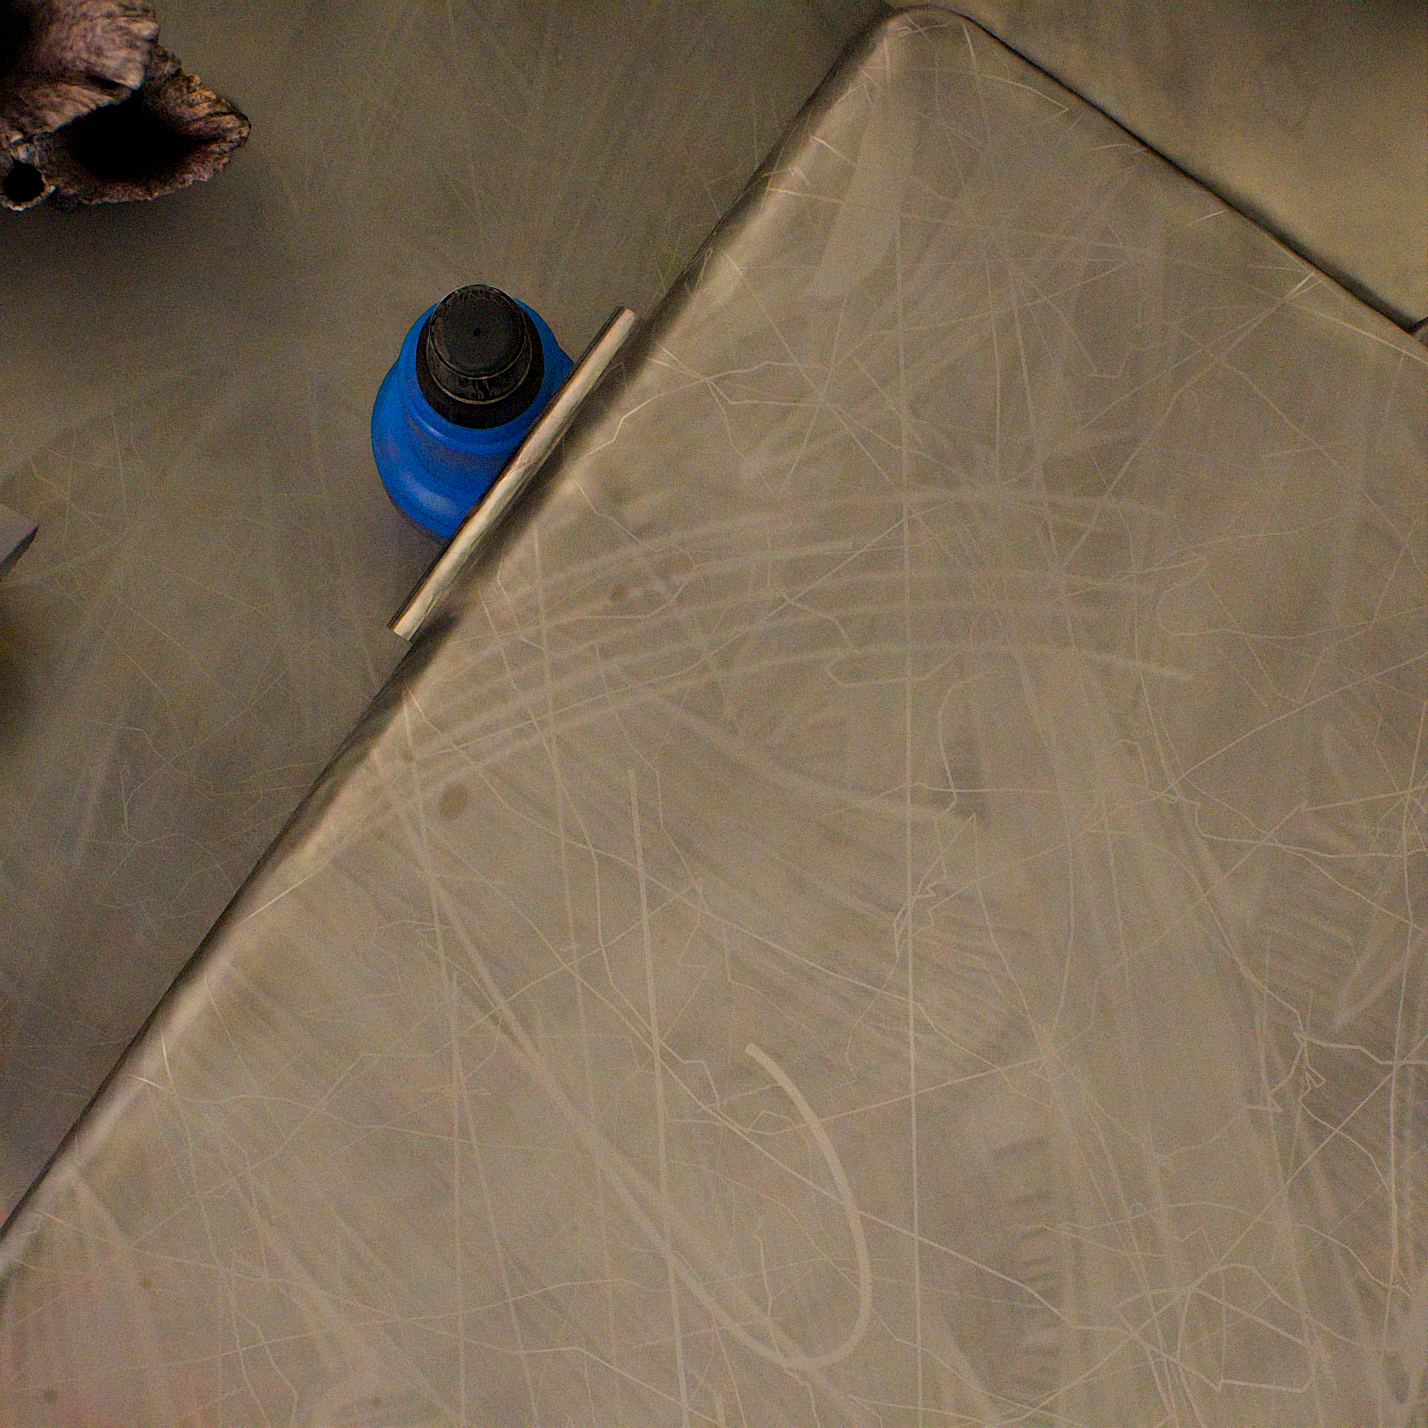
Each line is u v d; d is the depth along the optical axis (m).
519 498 0.524
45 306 0.765
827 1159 0.516
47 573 0.765
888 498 0.517
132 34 0.676
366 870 0.512
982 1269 0.518
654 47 0.773
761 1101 0.516
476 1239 0.513
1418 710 0.522
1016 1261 0.518
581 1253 0.514
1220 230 0.521
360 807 0.513
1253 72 0.752
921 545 0.517
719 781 0.515
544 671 0.514
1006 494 0.518
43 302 0.765
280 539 0.768
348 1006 0.512
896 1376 0.517
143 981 0.767
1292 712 0.521
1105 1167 0.519
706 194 0.774
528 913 0.514
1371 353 0.522
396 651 0.770
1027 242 0.518
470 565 0.524
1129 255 0.519
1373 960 0.521
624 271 0.773
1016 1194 0.518
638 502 0.514
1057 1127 0.519
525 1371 0.514
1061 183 0.518
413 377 0.661
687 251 0.774
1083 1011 0.519
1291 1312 0.521
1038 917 0.518
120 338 0.766
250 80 0.768
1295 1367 0.521
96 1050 0.766
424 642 0.519
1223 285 0.520
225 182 0.767
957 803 0.518
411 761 0.513
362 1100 0.512
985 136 0.518
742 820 0.516
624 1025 0.514
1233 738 0.520
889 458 0.517
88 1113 0.517
